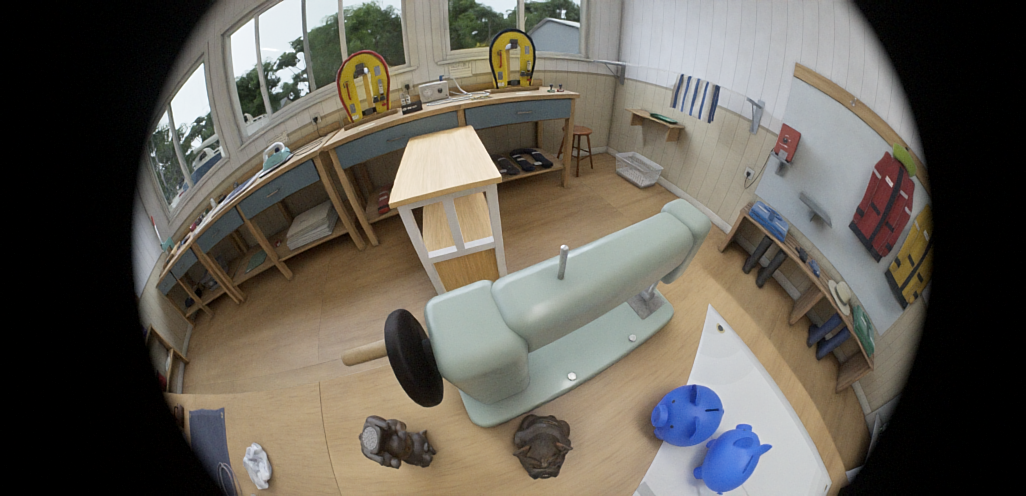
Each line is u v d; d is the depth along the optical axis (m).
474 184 0.750
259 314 0.921
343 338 0.980
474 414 0.315
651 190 2.153
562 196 2.019
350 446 0.239
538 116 1.533
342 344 0.951
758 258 1.182
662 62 1.577
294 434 0.196
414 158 0.940
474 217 1.183
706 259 1.445
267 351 0.742
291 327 0.939
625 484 0.229
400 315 0.215
